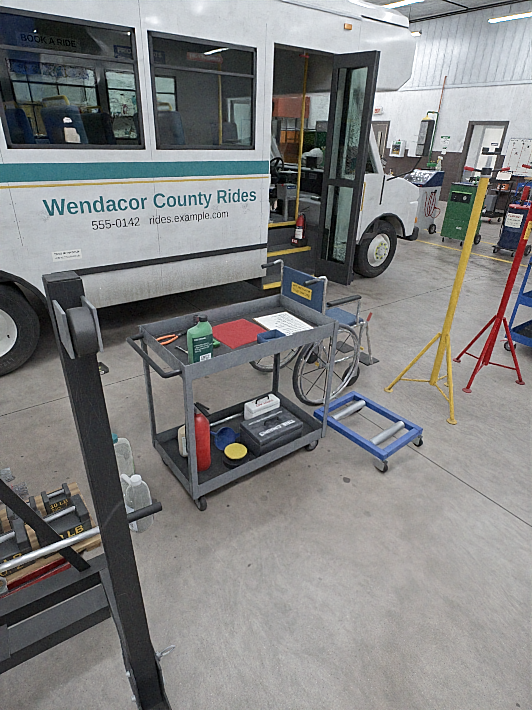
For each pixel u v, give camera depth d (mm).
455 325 4334
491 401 3098
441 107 12135
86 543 1894
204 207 3558
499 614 1710
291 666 1522
